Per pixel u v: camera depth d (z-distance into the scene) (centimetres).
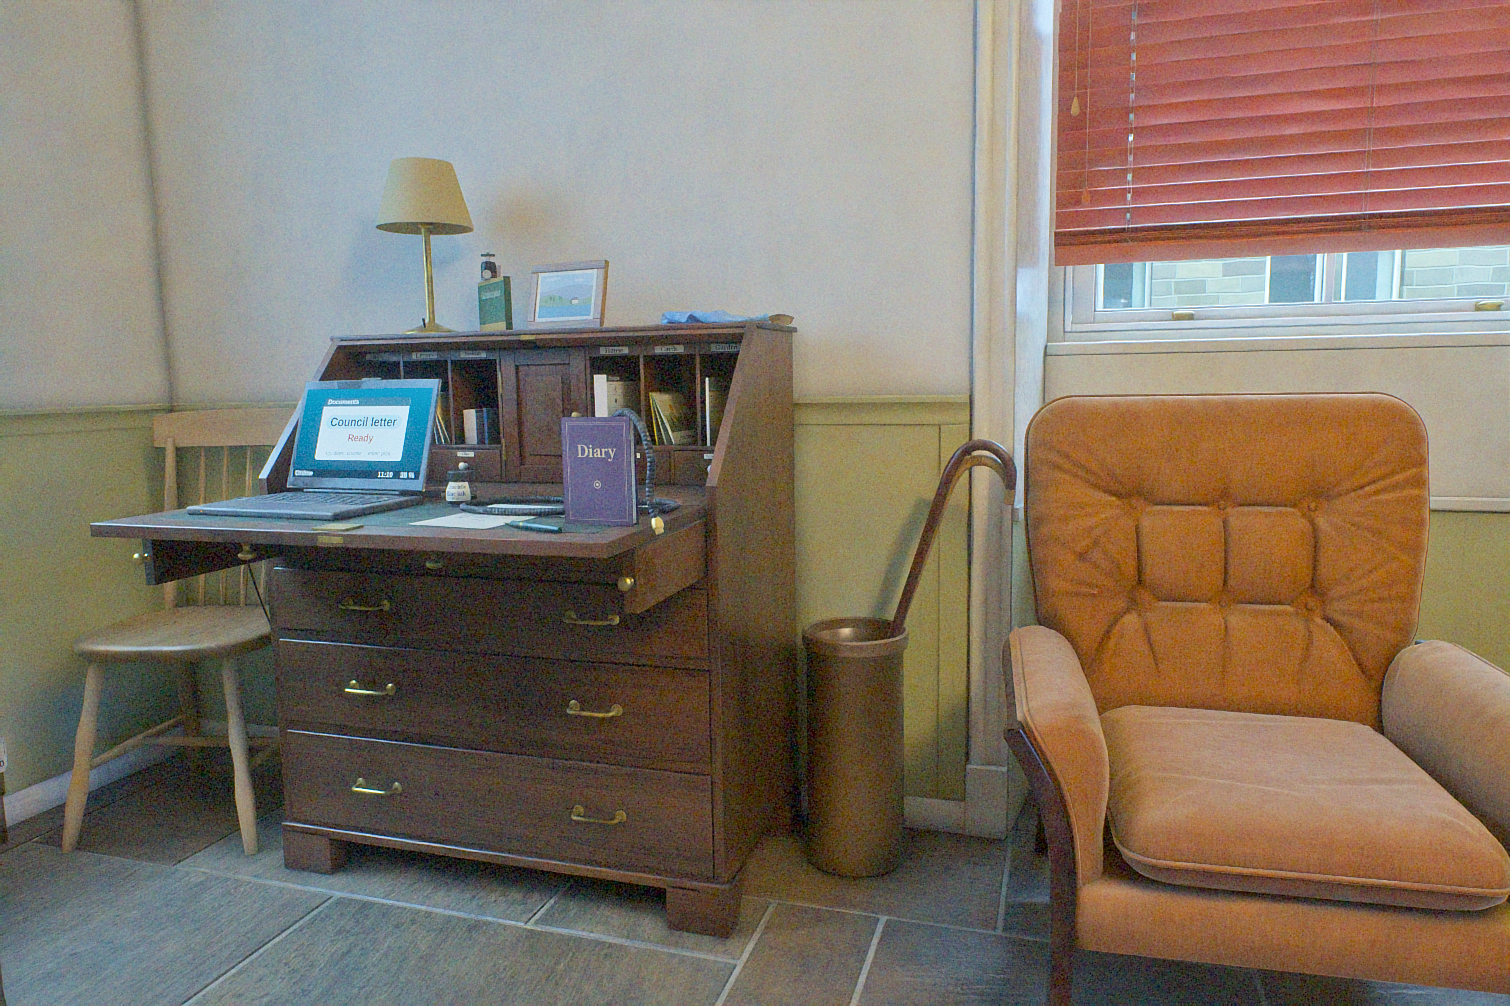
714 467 168.9
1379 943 123.6
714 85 212.1
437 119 232.8
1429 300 221.4
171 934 180.8
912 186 202.6
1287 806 127.2
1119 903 130.6
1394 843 122.0
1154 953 130.6
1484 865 119.3
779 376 201.6
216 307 258.9
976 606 207.4
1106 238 217.8
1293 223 207.4
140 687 258.7
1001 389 201.4
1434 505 209.7
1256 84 206.7
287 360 254.3
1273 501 172.1
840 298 209.9
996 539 205.5
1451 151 197.8
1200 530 173.2
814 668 196.7
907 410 207.1
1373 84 199.1
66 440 238.1
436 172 212.9
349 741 196.3
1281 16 203.5
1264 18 204.5
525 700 182.9
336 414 186.4
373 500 169.6
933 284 203.8
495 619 182.5
